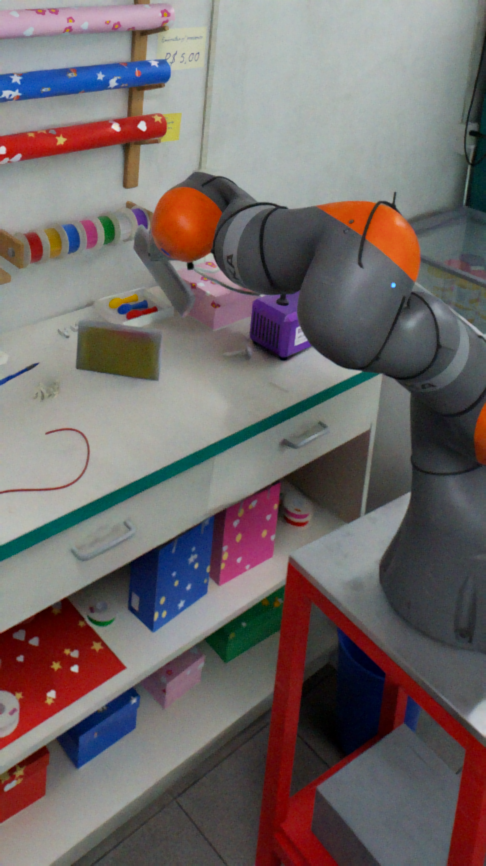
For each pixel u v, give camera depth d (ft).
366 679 6.403
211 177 5.049
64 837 5.640
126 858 5.865
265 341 6.687
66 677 5.629
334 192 9.248
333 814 5.239
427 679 4.358
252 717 6.875
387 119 9.611
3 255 6.570
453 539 4.593
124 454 5.408
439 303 4.233
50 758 6.145
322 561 5.096
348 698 6.574
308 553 5.152
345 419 6.648
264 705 6.954
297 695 5.272
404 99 9.746
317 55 8.627
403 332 3.958
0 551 4.606
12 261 6.469
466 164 10.898
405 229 3.931
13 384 6.091
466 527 4.574
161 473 5.306
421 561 4.708
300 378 6.391
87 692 5.533
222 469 5.799
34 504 4.923
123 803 5.872
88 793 5.923
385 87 9.469
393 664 4.521
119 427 5.677
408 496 5.705
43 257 6.491
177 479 5.524
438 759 5.577
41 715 5.360
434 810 5.260
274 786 5.376
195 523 5.748
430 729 6.920
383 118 9.558
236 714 6.561
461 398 4.222
